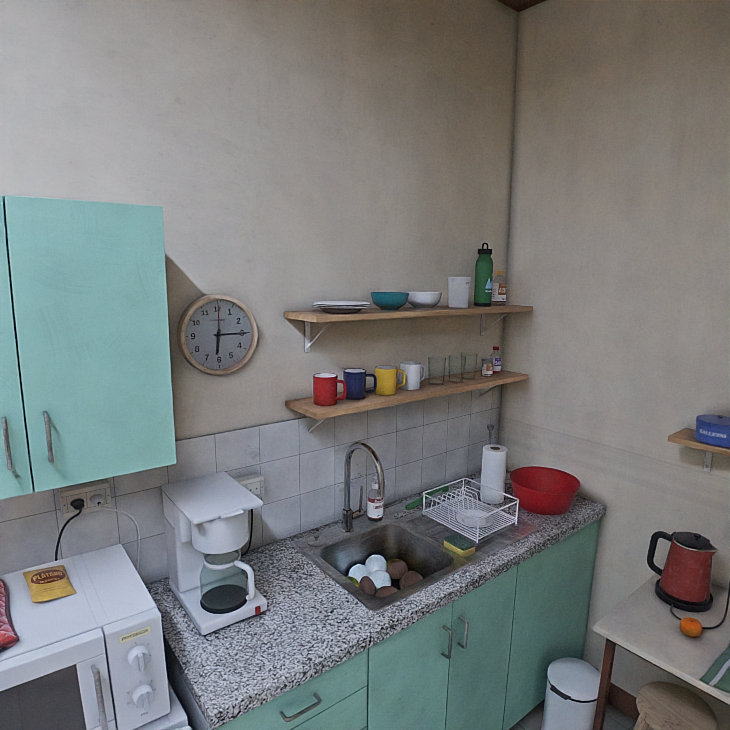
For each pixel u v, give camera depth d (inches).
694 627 58.51
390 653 55.29
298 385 68.79
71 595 42.94
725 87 62.88
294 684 46.37
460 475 92.64
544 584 74.50
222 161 57.87
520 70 86.16
